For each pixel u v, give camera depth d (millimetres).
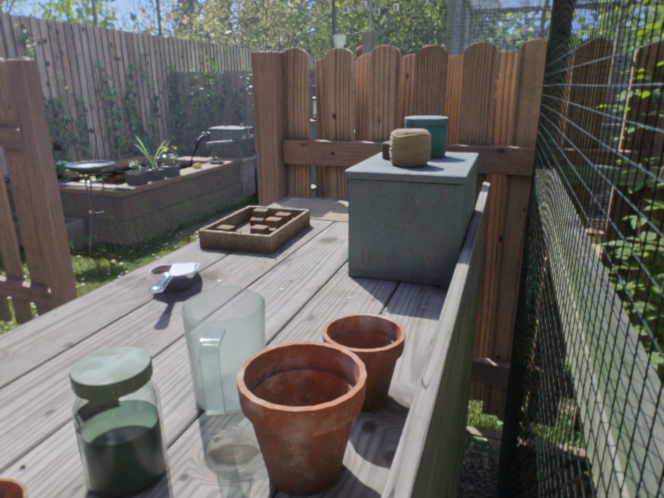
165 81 6592
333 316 767
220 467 463
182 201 4633
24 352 668
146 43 6186
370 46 2897
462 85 1465
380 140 1590
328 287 879
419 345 680
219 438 501
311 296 844
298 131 1671
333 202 1515
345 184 1672
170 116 6767
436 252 862
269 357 467
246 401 399
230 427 517
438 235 852
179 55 6800
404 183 845
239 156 5609
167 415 537
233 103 6495
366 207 879
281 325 739
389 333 569
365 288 874
